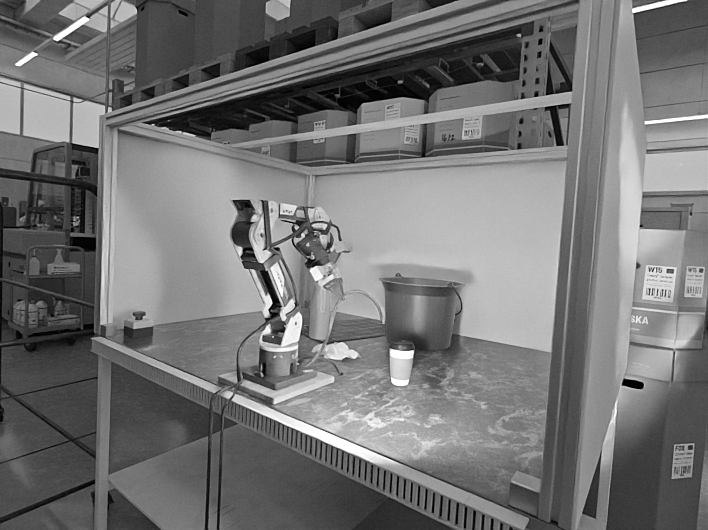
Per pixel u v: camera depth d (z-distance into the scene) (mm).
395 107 2047
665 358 1368
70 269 3723
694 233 1380
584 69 519
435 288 1368
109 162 1367
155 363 1121
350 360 1242
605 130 505
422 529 1123
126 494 1356
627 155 742
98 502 1411
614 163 573
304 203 2154
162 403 2628
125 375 3091
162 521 1239
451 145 1863
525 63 1635
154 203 1529
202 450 1657
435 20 650
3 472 1811
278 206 927
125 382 2951
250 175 1871
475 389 1049
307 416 834
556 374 540
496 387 1073
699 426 1406
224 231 1782
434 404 935
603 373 679
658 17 7279
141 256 1505
